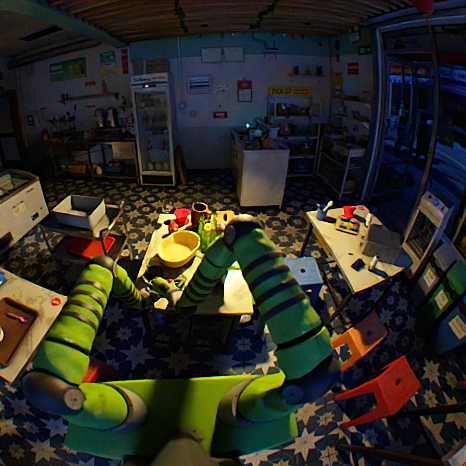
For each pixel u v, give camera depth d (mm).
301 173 3219
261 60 3205
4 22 2210
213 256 482
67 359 213
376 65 1715
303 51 2980
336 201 2355
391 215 1620
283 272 312
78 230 1338
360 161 2257
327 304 1017
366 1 1105
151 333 944
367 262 681
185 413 176
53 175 4015
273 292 284
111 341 1061
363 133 2190
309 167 3183
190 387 257
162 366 863
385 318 496
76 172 3911
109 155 4301
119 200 3189
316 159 3176
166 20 2440
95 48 3751
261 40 3104
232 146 3675
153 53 3565
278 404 97
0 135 4717
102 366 636
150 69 3123
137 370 831
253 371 705
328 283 1110
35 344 514
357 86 2245
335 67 2777
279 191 2422
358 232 931
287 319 232
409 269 671
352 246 847
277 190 2425
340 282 1163
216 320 1196
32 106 4426
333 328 705
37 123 4431
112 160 4318
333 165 2830
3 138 4729
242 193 2538
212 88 3521
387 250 606
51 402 104
